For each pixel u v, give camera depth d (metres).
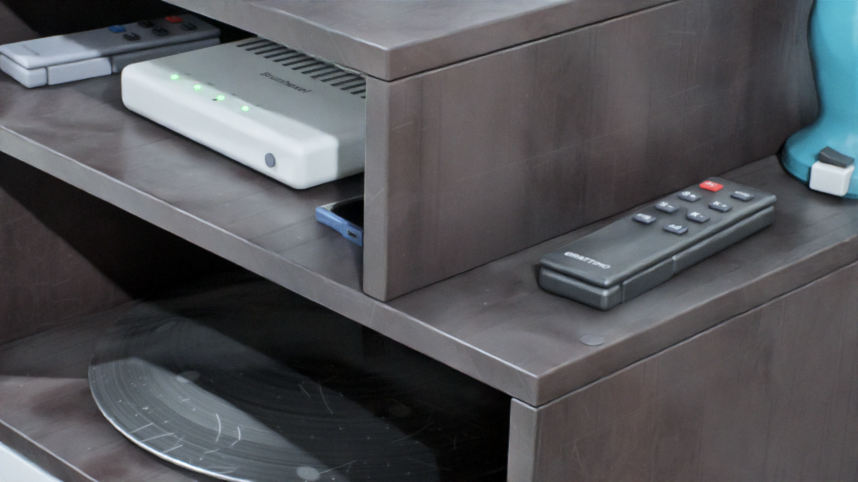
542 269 1.066
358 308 1.065
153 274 1.578
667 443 1.078
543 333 1.023
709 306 1.067
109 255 1.540
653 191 1.190
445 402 1.362
